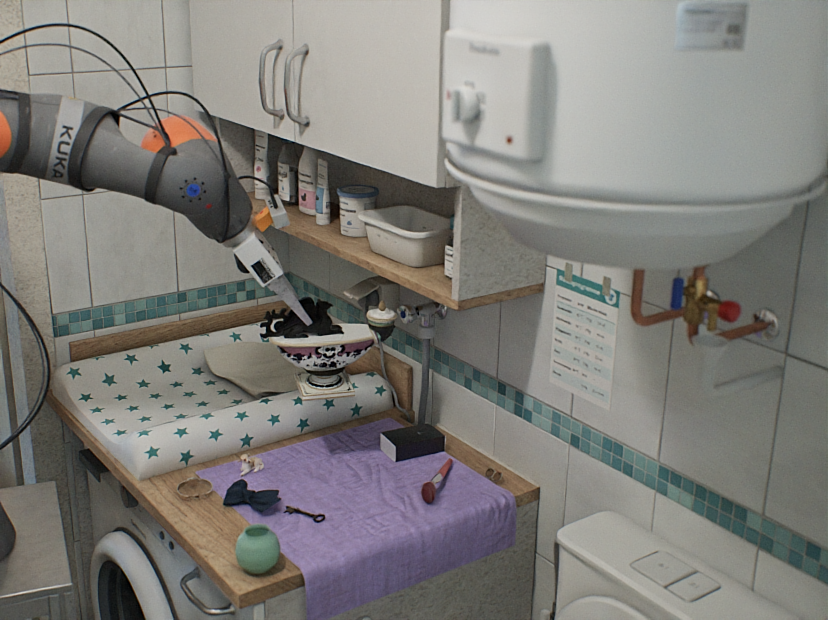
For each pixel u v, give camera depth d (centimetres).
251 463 200.3
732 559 163.1
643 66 106.7
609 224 115.5
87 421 216.0
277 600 168.8
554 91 110.8
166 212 240.1
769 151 111.6
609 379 177.8
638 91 107.6
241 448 208.2
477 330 205.1
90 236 231.3
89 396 223.8
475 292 177.7
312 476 199.4
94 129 165.6
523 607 204.9
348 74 181.5
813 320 143.9
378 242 198.8
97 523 243.4
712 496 164.1
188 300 249.4
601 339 177.6
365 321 225.5
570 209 116.5
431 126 165.1
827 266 140.7
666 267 121.8
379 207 222.9
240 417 207.5
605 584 167.1
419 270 191.6
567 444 189.7
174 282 246.0
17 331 229.8
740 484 159.2
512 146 113.4
